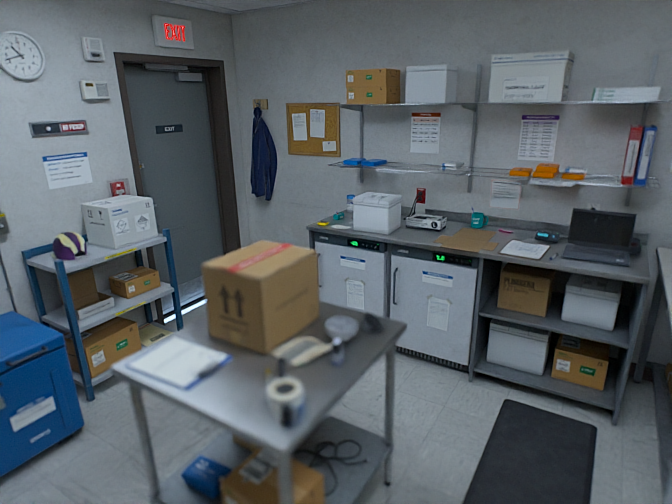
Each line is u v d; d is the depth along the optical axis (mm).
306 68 3551
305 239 4062
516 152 2920
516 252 2568
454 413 2628
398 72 3063
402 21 3059
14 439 2201
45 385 2289
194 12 3467
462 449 2359
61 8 2672
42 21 2598
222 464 1885
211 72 3815
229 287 1664
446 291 2846
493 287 3033
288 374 1551
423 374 3002
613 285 2547
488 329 3119
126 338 3003
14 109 2548
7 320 2471
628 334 2471
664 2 2335
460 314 2841
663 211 2597
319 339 1773
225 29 3752
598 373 2626
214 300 1732
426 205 3354
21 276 2715
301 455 2008
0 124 2502
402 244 2845
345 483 1858
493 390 2826
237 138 4066
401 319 3087
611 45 2501
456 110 3041
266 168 3976
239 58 3865
